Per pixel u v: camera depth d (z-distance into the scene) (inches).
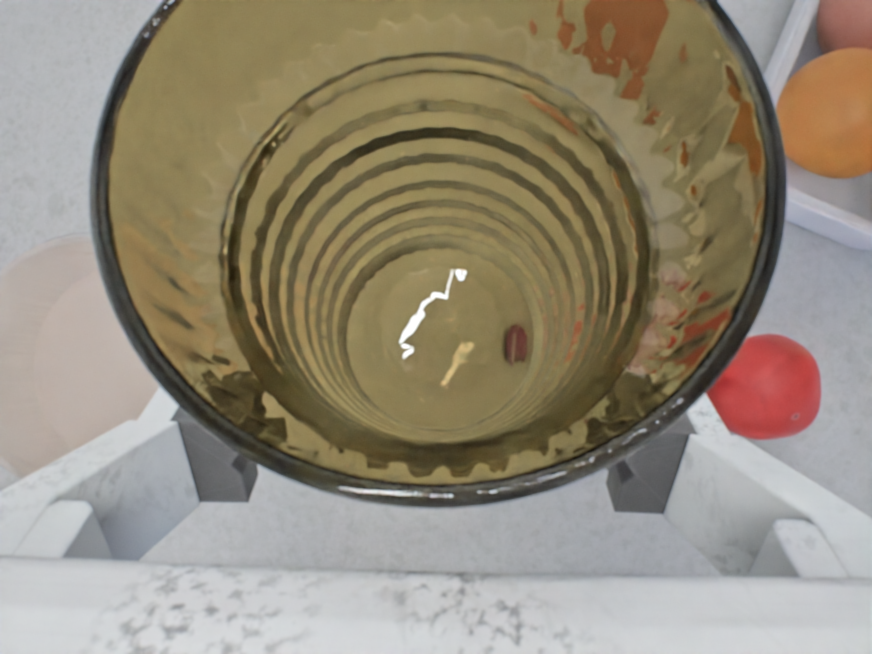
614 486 3.85
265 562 15.13
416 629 2.04
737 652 1.98
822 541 2.75
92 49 16.44
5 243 16.22
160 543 15.35
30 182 16.29
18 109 16.47
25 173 16.32
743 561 3.32
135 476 3.31
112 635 1.99
